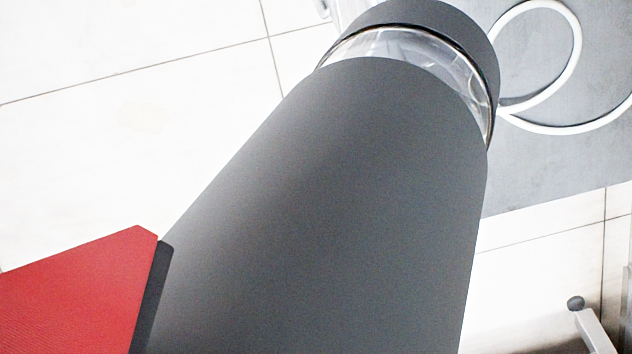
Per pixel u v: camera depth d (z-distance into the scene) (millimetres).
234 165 136
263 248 102
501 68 481
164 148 1531
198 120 1510
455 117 171
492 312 1930
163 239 117
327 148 133
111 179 1551
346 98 156
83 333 56
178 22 1395
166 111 1488
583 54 485
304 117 148
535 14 464
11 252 1608
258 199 115
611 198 1787
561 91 497
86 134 1487
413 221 123
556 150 523
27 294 56
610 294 1964
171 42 1413
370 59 181
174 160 1550
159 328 86
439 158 148
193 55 1434
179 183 1581
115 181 1555
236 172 130
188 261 101
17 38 1361
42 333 53
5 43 1362
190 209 125
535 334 2001
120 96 1456
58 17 1353
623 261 1907
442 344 111
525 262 1854
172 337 84
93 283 65
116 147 1513
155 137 1515
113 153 1519
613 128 520
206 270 97
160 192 1586
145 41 1404
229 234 106
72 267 65
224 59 1448
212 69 1456
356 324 95
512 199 540
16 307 54
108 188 1561
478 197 163
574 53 479
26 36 1362
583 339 1888
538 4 456
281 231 106
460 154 159
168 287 95
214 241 105
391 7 236
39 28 1358
